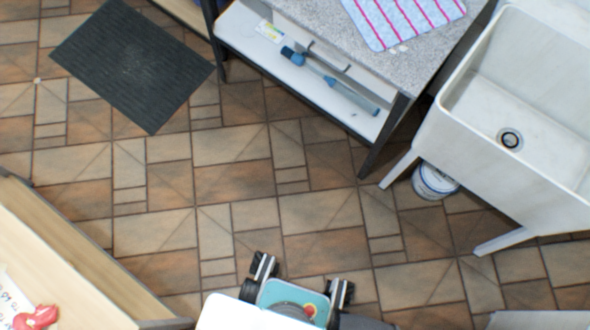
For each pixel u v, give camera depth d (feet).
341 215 6.290
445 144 4.158
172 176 6.466
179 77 6.970
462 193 6.400
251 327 1.649
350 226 6.241
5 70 7.017
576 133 4.727
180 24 7.304
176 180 6.447
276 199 6.362
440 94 3.764
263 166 6.521
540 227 4.292
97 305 3.458
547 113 4.770
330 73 5.460
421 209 6.323
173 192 6.389
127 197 6.363
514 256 6.115
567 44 4.010
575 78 4.225
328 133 6.692
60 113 6.782
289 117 6.775
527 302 5.922
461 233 6.215
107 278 5.461
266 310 1.741
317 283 5.990
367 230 6.223
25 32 7.244
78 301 3.467
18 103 6.833
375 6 4.026
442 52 3.896
